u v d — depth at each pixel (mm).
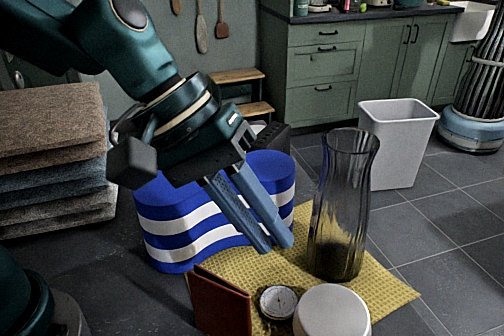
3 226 541
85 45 250
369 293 466
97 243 542
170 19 2537
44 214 533
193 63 2756
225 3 2608
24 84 1076
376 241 1824
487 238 1848
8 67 974
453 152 2603
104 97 2660
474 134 2495
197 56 2738
